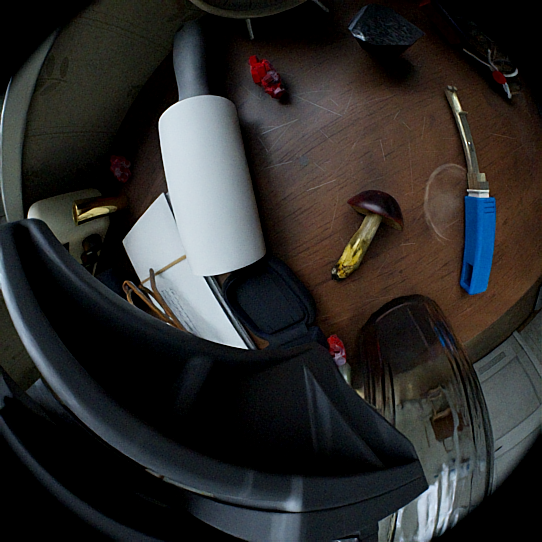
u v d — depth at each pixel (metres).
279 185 0.114
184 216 0.085
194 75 0.066
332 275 0.118
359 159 0.092
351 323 0.137
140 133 0.126
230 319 0.164
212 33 0.065
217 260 0.091
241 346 0.169
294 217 0.120
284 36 0.061
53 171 0.093
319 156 0.099
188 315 0.177
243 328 0.170
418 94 0.056
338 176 0.101
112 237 0.202
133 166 0.144
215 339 0.178
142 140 0.129
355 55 0.057
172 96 0.103
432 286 0.103
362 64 0.060
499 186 0.051
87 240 0.138
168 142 0.071
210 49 0.076
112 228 0.195
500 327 0.639
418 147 0.074
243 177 0.090
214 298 0.154
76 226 0.113
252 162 0.113
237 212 0.089
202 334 0.183
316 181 0.106
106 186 0.171
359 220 0.107
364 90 0.070
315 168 0.103
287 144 0.102
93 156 0.141
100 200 0.129
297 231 0.123
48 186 0.099
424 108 0.059
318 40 0.058
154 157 0.133
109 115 0.110
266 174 0.114
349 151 0.092
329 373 0.068
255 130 0.103
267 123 0.099
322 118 0.088
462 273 0.086
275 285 0.129
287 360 0.059
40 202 0.075
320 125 0.090
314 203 0.112
